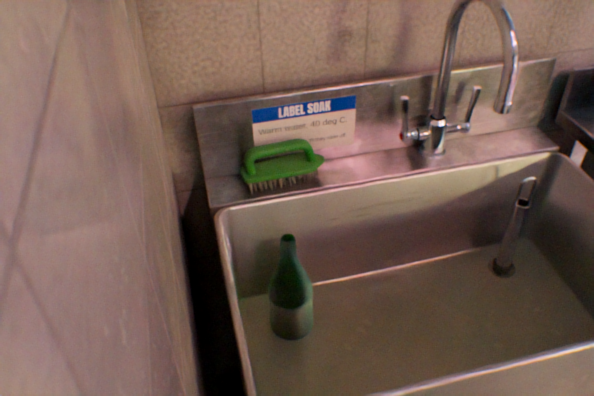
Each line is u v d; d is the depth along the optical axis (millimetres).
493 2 787
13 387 127
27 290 148
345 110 1031
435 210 1120
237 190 1030
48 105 206
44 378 149
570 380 793
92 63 329
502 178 1107
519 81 1084
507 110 821
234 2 910
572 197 1075
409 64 1063
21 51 182
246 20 934
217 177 1063
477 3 1013
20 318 139
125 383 259
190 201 1152
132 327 308
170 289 597
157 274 491
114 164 349
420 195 1083
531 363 728
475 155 1093
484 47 1078
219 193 1025
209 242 1237
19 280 144
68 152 226
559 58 1137
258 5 922
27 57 188
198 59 958
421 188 1071
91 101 303
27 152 170
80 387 182
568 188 1082
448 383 708
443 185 1080
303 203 1025
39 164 181
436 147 1076
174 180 1109
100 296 239
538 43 1101
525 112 1139
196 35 930
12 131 159
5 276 134
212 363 1488
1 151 147
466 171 1070
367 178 1046
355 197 1046
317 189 1030
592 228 1032
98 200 274
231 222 1013
